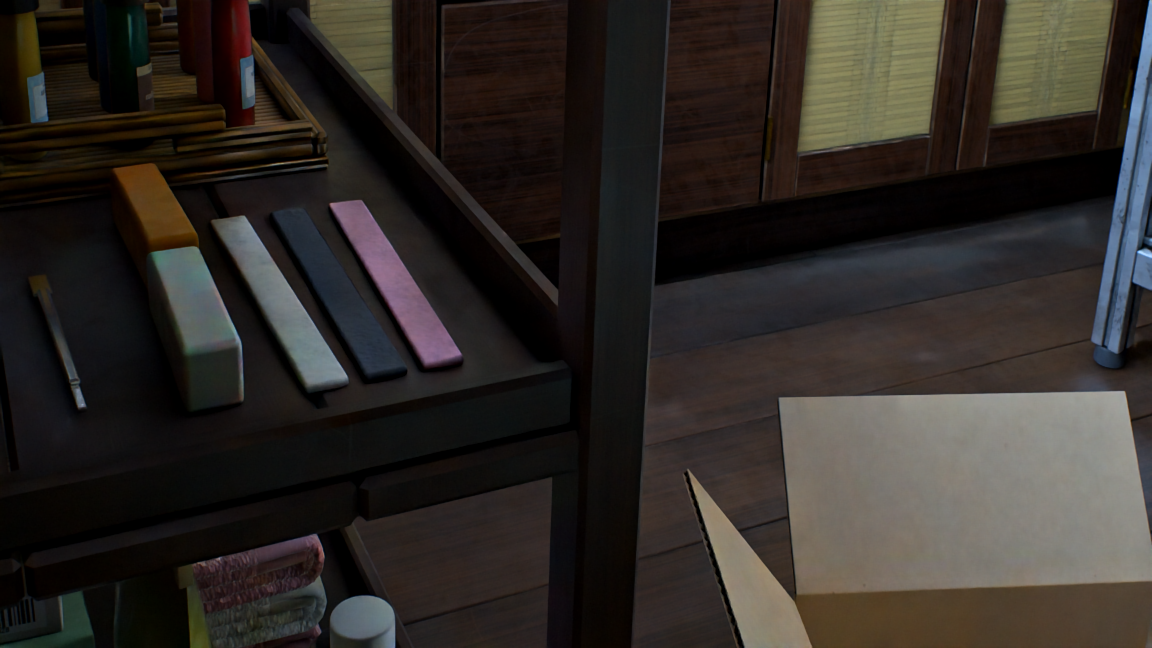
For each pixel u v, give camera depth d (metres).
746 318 1.847
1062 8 2.053
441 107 1.635
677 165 1.814
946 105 1.998
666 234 1.927
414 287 0.657
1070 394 1.090
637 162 0.526
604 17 0.501
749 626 0.840
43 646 0.816
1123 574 1.047
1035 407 1.083
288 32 1.001
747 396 1.665
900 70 1.947
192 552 0.496
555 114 1.706
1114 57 2.126
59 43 0.949
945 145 2.021
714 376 1.704
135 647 0.717
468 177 1.678
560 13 1.666
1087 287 1.996
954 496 1.050
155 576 0.693
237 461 0.497
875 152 1.964
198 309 0.573
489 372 0.599
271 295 0.642
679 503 1.458
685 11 1.746
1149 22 1.641
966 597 1.031
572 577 0.582
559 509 0.587
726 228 1.972
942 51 1.963
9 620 0.812
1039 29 2.045
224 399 0.557
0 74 0.740
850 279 1.974
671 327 1.812
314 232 0.707
